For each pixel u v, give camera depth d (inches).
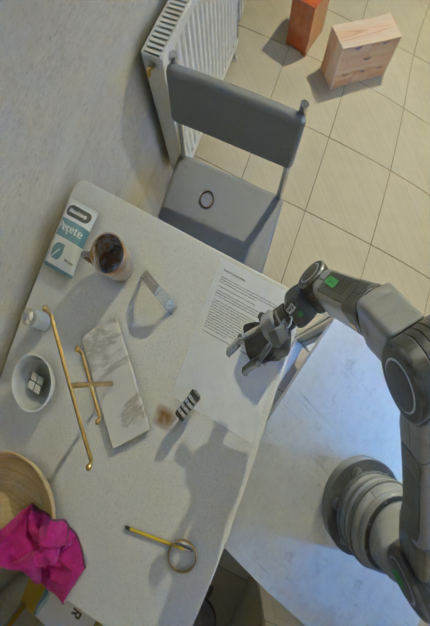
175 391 32.58
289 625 41.20
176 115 39.22
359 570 32.90
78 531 31.25
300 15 61.34
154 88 43.36
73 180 36.81
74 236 33.39
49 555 28.24
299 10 60.51
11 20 21.67
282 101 68.20
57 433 32.58
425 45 69.00
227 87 33.72
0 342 33.30
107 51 34.16
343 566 33.08
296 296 24.83
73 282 34.47
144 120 47.83
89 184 35.79
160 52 38.88
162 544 30.82
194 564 30.14
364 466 32.73
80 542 31.09
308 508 34.15
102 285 34.29
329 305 21.21
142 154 50.81
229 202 45.80
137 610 29.99
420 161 65.32
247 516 34.34
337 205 64.84
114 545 30.96
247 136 37.31
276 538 33.90
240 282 33.67
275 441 35.18
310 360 36.08
